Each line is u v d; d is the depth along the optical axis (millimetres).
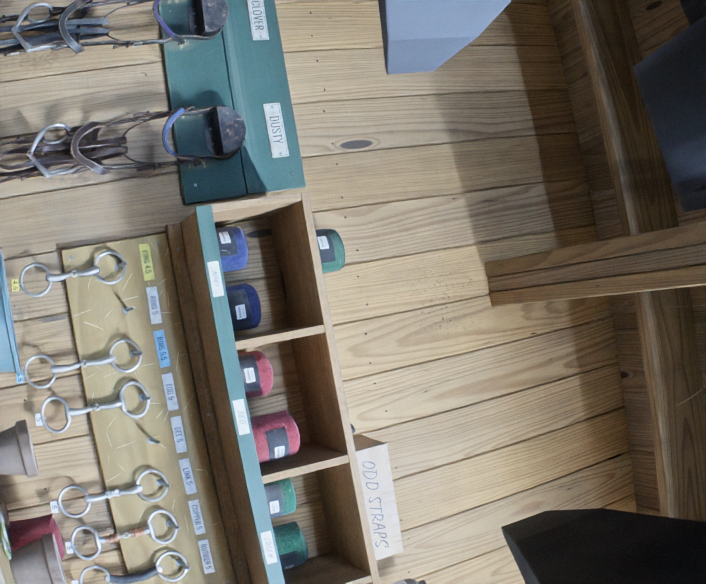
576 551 115
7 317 1328
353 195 2003
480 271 2133
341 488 1767
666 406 1936
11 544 1460
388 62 147
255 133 1890
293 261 1803
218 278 1603
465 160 2141
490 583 2083
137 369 1742
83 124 1746
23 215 1679
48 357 1649
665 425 1931
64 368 1657
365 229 2008
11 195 1671
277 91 1919
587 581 103
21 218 1677
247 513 1694
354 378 1972
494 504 2103
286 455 1678
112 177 1767
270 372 1764
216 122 1812
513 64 2234
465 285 2112
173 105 1813
